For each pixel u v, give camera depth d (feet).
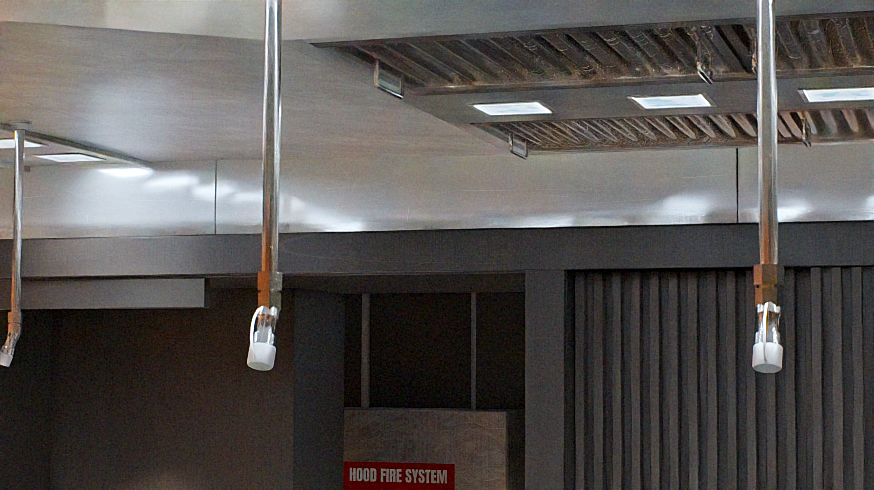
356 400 17.432
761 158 4.819
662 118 8.825
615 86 7.458
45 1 6.210
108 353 13.451
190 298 11.534
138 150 11.023
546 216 10.743
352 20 6.195
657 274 10.742
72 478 13.469
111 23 6.378
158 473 13.237
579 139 9.472
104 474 13.383
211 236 11.469
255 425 13.011
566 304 10.707
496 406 16.963
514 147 9.556
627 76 7.335
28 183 11.936
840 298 10.190
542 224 10.747
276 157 5.312
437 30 6.233
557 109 8.135
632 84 7.403
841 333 10.174
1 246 11.974
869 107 8.018
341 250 11.167
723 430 10.644
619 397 10.760
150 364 13.328
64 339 13.583
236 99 8.271
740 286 10.677
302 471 13.073
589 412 10.920
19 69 7.746
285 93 7.925
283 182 11.325
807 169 10.255
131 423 13.342
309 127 9.242
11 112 9.376
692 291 10.665
